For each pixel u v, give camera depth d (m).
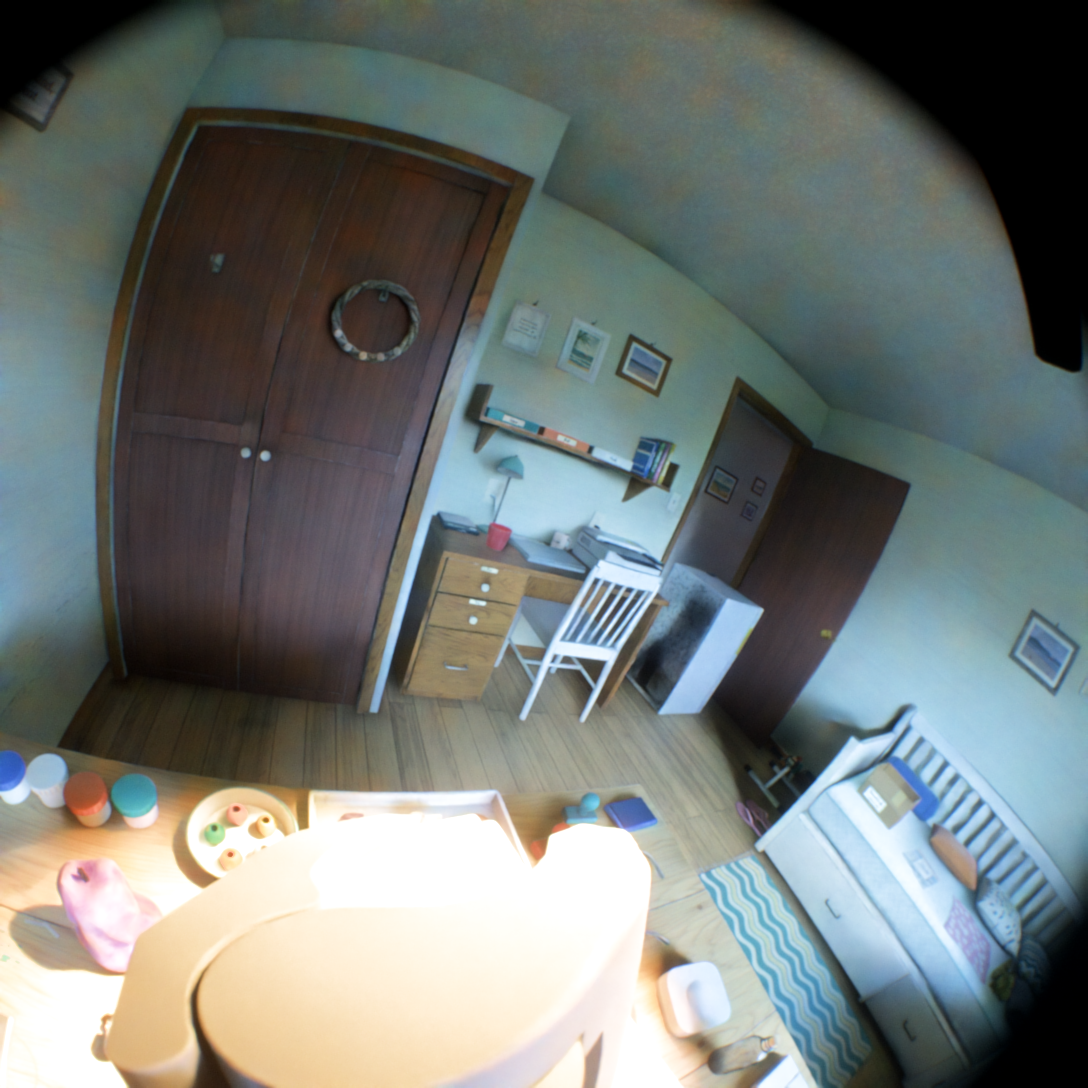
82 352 0.737
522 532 2.203
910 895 0.830
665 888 0.520
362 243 0.916
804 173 0.517
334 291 0.980
